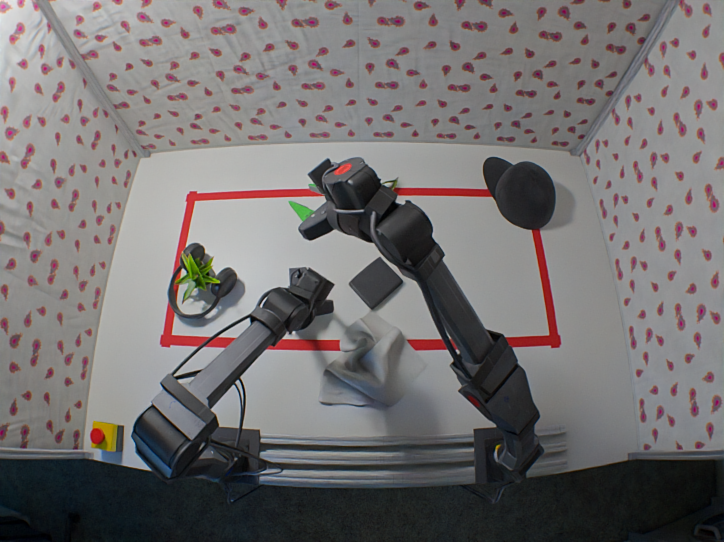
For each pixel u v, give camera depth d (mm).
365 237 516
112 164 1021
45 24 646
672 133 714
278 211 1089
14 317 648
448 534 1471
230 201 1105
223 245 1052
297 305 621
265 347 583
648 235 838
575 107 984
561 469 819
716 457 532
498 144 1165
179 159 1170
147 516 1488
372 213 459
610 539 1401
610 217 1010
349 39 830
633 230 902
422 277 446
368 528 1491
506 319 964
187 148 1178
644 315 853
